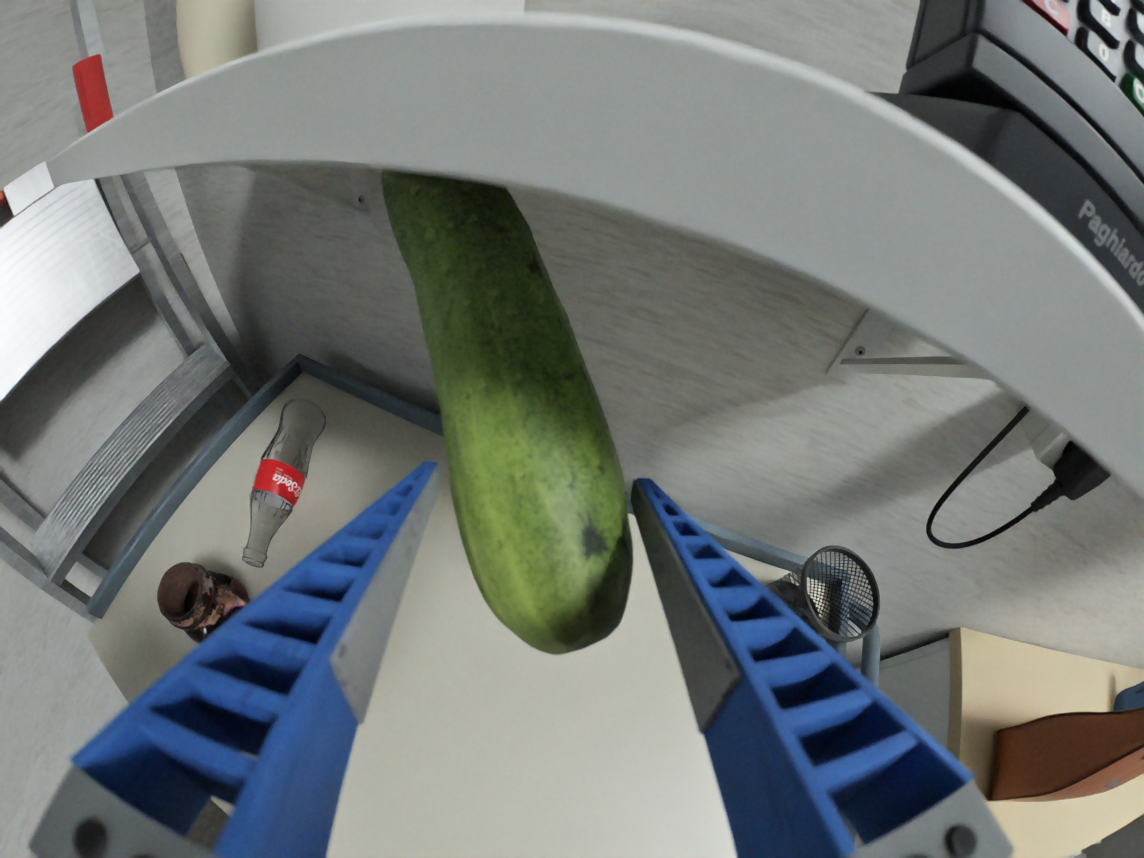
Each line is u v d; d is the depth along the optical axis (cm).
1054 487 16.2
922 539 33.6
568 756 24.9
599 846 20.1
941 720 34.6
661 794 23.2
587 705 27.8
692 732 26.8
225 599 23.5
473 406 9.3
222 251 43.5
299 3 6.7
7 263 13.3
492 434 8.9
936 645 43.9
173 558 27.7
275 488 31.1
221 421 61.3
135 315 37.5
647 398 35.3
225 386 60.1
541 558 8.4
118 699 36.5
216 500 33.0
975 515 28.4
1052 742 17.4
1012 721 28.8
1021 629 36.7
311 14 7.1
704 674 5.4
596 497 9.0
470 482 9.2
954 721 31.9
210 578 22.4
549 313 10.2
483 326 9.5
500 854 18.9
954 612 40.1
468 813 20.8
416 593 31.9
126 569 24.3
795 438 32.0
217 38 9.6
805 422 30.4
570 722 26.7
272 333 53.5
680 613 6.7
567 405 9.4
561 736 25.9
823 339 25.0
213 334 43.4
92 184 21.0
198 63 10.1
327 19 7.3
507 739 25.2
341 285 39.4
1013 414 20.6
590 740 25.9
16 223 13.0
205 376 44.6
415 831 19.0
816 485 34.7
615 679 29.4
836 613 33.0
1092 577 24.0
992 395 20.8
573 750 25.3
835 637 23.7
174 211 37.5
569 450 8.9
